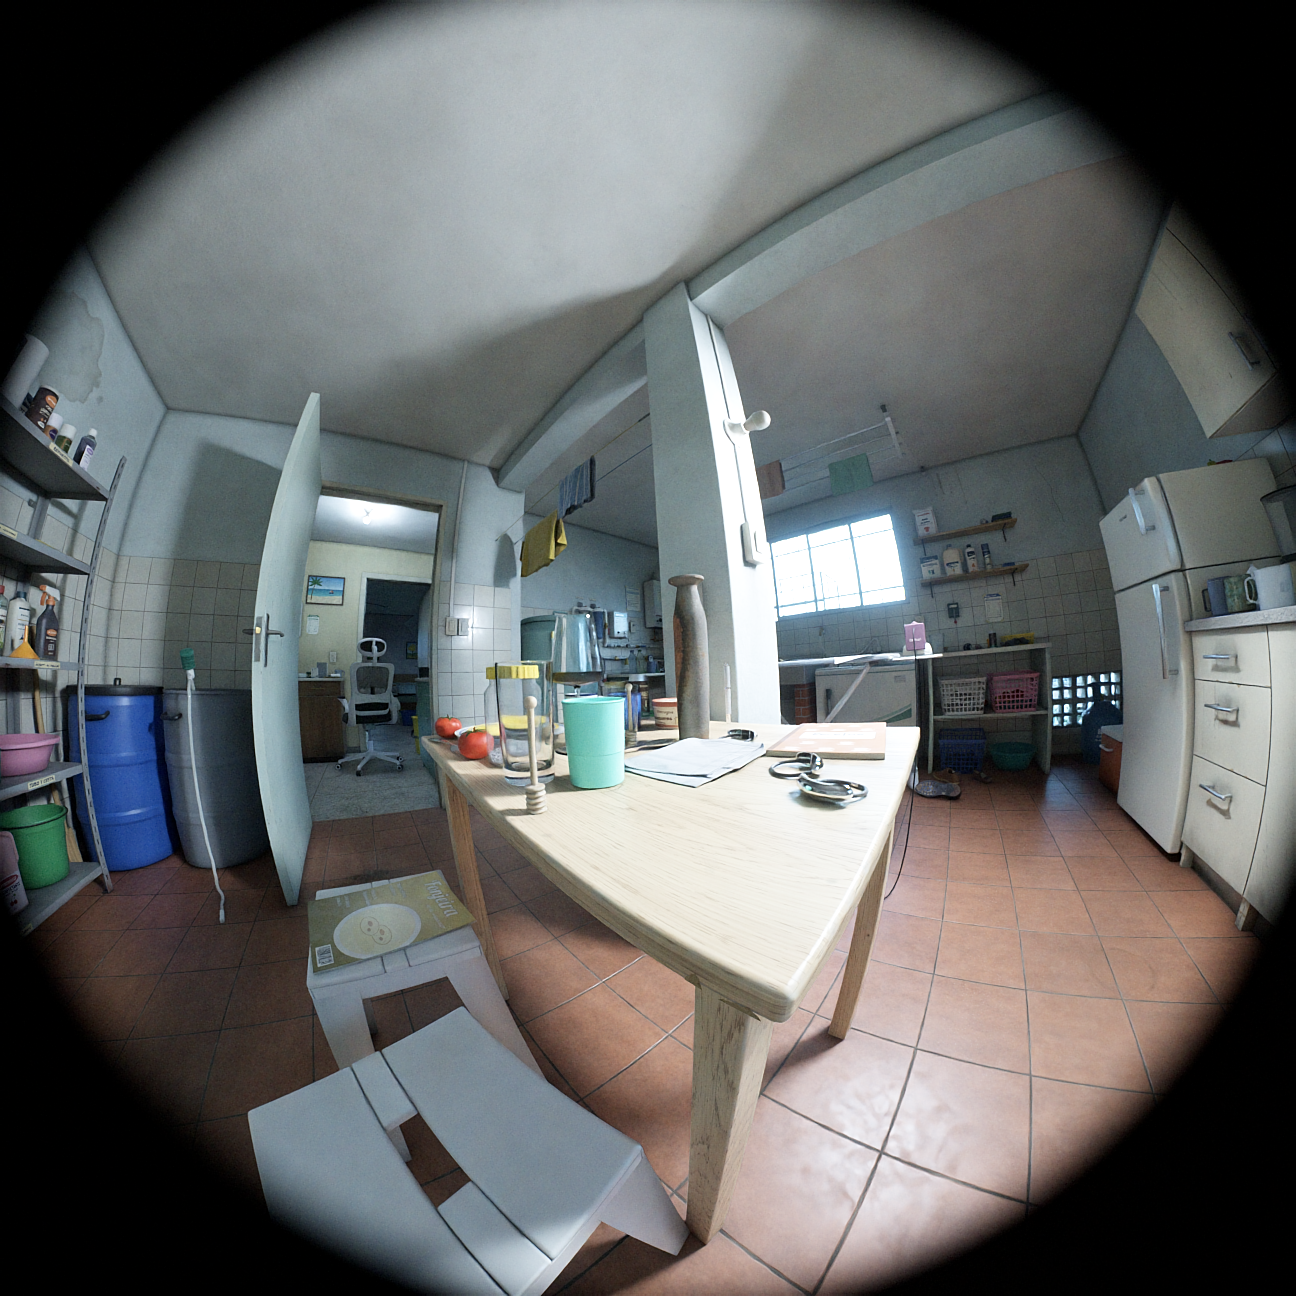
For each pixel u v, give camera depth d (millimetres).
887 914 778
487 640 2246
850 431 1961
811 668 2700
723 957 113
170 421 728
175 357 506
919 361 1224
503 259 824
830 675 2511
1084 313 507
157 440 691
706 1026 143
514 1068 185
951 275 693
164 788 643
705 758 445
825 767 373
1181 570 377
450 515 2111
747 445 1071
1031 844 799
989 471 1853
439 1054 181
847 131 315
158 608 801
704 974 111
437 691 1976
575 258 874
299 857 899
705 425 930
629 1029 520
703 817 275
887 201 453
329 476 1526
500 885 1143
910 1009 415
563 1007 580
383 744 3636
